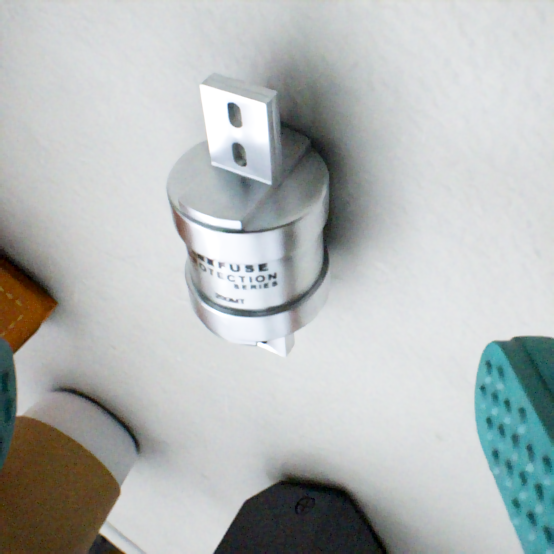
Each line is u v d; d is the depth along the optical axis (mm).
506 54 108
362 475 215
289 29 122
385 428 192
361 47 118
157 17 132
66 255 205
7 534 225
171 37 134
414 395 177
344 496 224
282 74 129
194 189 121
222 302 133
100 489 253
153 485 300
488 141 120
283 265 127
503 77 111
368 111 126
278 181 125
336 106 128
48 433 249
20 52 155
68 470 245
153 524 335
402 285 152
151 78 143
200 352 208
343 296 163
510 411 90
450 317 152
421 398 176
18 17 148
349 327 170
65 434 251
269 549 214
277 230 119
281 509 225
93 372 250
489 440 98
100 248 194
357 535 225
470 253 138
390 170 133
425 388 173
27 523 230
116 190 174
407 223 140
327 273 141
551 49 105
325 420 203
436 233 138
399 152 129
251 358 198
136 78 145
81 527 245
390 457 201
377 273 153
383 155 131
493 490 190
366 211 142
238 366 204
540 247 130
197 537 320
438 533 219
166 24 133
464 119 119
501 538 205
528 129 115
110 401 261
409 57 116
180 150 154
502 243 133
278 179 125
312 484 234
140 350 224
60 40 147
